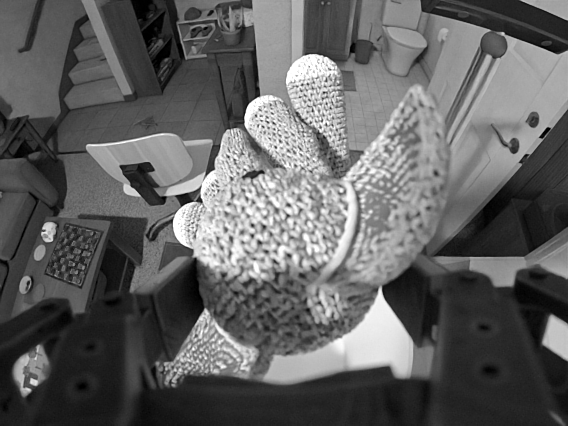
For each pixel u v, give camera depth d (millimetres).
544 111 641
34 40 1743
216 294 89
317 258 82
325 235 85
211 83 2538
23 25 1561
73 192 1890
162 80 2454
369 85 2511
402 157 77
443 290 52
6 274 1201
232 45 1416
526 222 915
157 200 1135
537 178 1216
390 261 64
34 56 1806
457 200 1282
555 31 148
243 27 1566
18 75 1682
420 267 69
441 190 58
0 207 1326
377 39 2755
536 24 148
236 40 1394
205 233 96
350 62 2741
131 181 969
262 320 84
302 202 88
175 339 72
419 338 66
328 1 2127
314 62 163
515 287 51
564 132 978
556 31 148
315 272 81
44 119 2150
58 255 1141
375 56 2846
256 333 87
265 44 1341
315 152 156
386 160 88
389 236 73
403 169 78
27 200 1388
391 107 2338
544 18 146
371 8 2473
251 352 100
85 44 2330
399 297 82
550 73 584
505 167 884
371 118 2247
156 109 2362
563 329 520
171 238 1688
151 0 2056
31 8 1577
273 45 1346
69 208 1811
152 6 2042
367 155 96
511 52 743
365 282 70
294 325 85
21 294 1021
